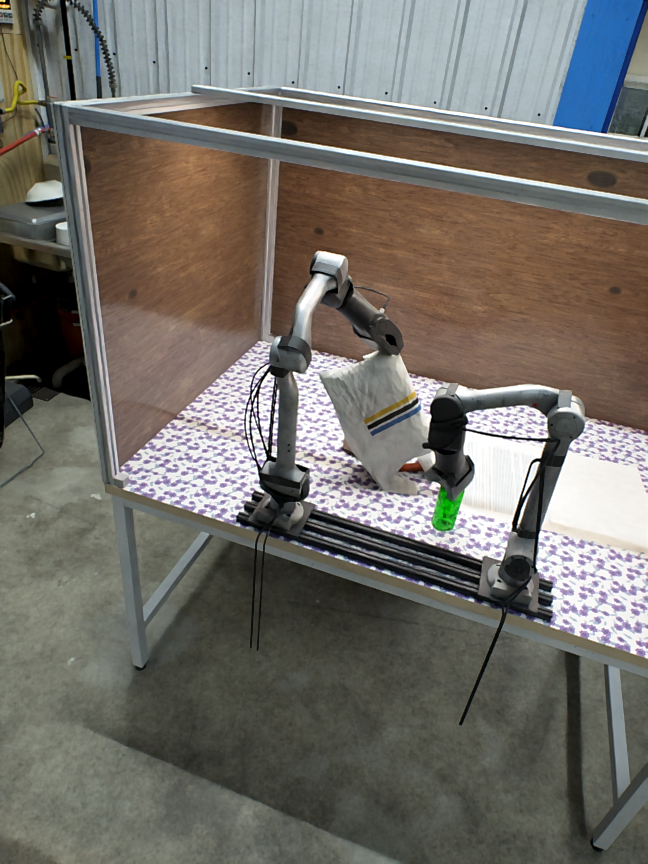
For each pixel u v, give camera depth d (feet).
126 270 4.665
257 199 6.604
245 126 5.897
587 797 5.990
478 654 7.279
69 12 9.804
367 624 7.481
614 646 4.257
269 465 4.719
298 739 6.176
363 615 7.591
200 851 5.255
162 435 5.821
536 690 6.947
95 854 5.156
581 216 5.980
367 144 6.285
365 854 5.368
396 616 7.632
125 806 5.490
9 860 5.056
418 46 8.516
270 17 8.924
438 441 4.033
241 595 7.655
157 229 4.920
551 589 4.617
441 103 8.744
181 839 5.317
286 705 6.473
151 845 5.254
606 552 5.077
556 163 5.819
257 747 6.064
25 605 7.192
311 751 6.087
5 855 5.083
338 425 6.297
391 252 6.777
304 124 6.386
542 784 6.051
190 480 5.299
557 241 6.165
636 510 5.606
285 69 9.215
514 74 8.332
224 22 9.154
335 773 5.930
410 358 7.362
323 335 7.591
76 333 11.601
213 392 6.592
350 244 6.884
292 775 5.872
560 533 5.219
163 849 5.239
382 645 7.244
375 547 4.769
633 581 4.821
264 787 5.752
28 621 7.011
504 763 6.190
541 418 6.866
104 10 9.607
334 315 7.401
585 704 6.861
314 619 7.461
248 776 5.821
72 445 9.886
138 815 5.440
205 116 5.161
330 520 4.984
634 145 5.483
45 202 10.438
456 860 5.403
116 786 5.623
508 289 6.567
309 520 4.926
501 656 7.290
